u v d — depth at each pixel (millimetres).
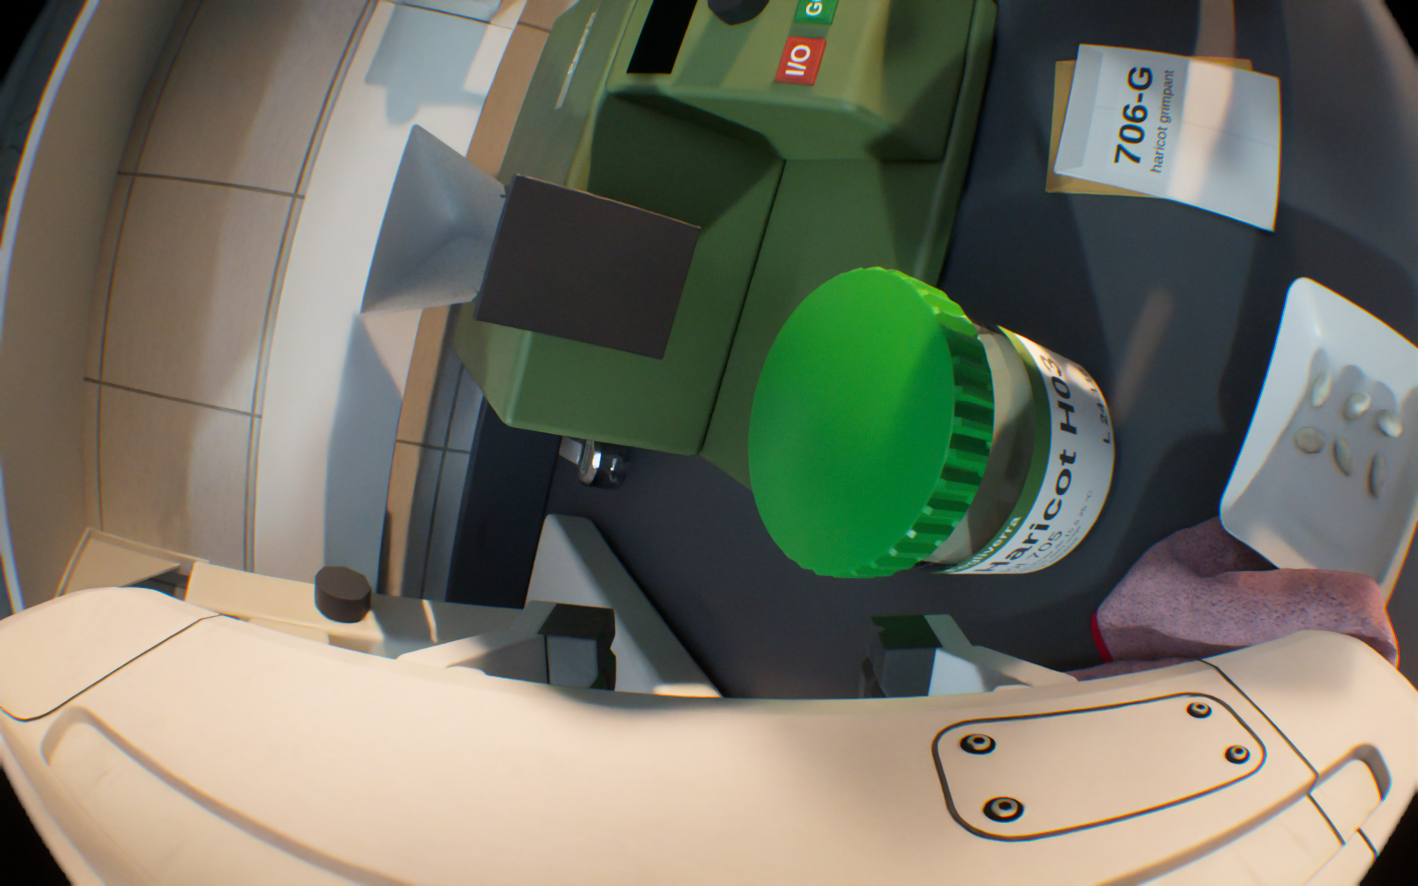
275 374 501
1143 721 58
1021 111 264
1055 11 244
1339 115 119
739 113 298
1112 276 222
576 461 532
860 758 58
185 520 523
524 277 258
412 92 486
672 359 378
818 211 348
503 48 508
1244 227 171
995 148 276
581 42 370
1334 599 105
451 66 494
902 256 293
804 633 338
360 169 487
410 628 454
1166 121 193
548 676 106
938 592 274
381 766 51
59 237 283
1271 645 67
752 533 388
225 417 526
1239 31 157
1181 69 184
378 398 553
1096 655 205
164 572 497
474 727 60
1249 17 149
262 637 70
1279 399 150
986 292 275
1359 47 90
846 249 325
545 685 72
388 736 56
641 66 301
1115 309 221
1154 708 60
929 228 282
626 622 417
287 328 496
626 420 375
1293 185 149
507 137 583
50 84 158
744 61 272
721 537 412
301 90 473
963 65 270
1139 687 65
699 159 352
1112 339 221
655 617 434
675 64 291
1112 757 52
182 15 362
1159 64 193
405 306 383
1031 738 59
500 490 643
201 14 377
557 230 259
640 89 303
